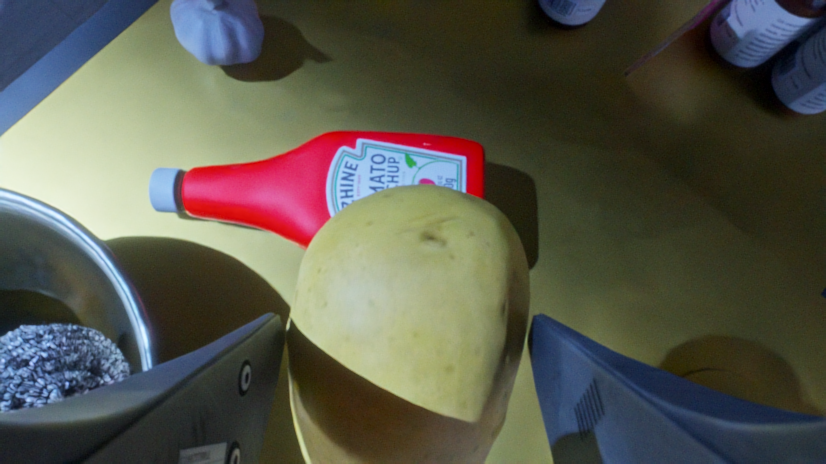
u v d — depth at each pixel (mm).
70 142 378
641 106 539
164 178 347
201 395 93
